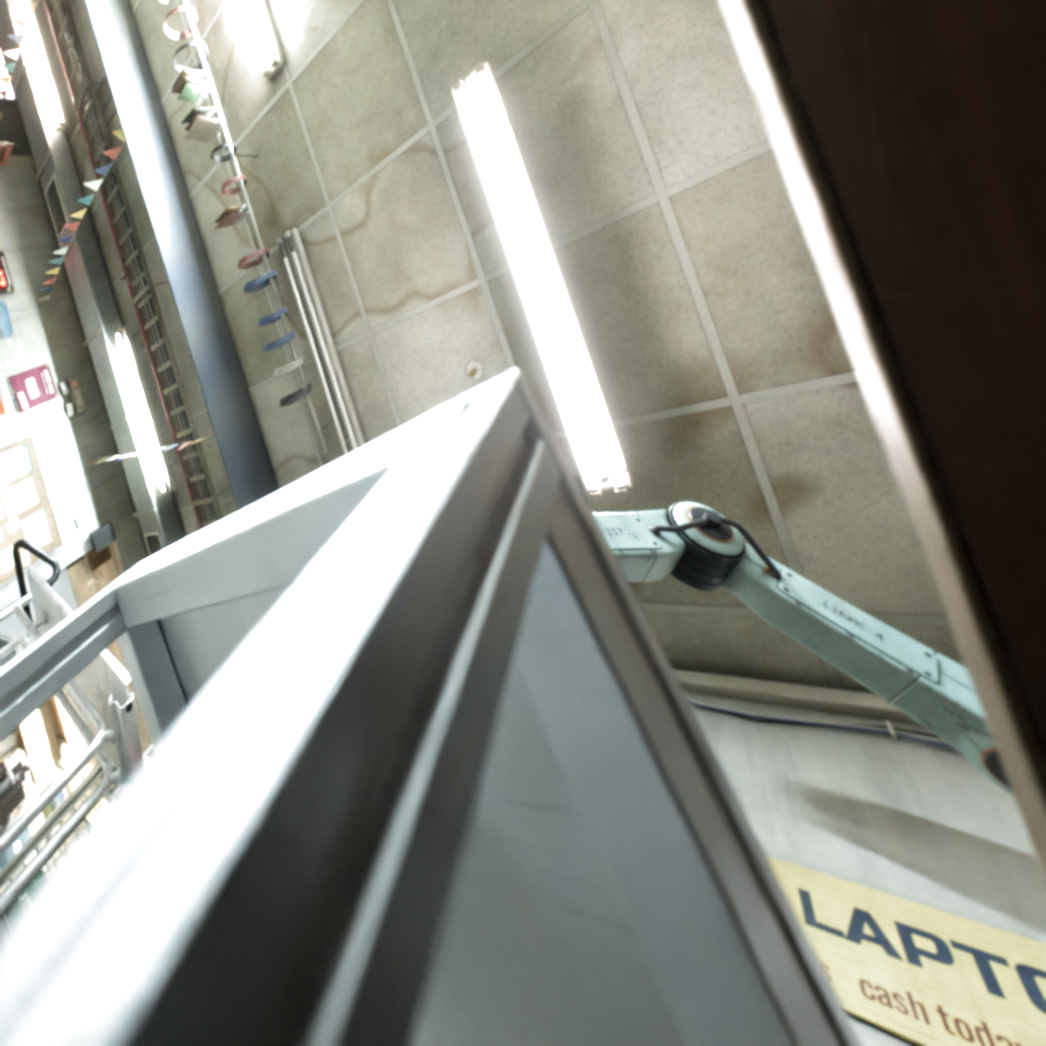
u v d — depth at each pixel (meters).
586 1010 0.224
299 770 0.069
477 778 0.092
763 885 0.167
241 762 0.071
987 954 0.887
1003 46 0.120
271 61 2.340
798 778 1.250
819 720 1.342
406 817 0.079
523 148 1.710
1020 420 0.128
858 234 0.141
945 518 0.139
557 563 0.163
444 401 2.107
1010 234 0.124
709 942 0.151
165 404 3.625
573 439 1.452
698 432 1.511
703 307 1.446
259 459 2.964
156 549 3.912
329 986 0.062
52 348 4.410
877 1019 0.879
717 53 1.331
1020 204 0.122
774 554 1.437
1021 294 0.124
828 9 0.138
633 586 1.718
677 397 1.532
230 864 0.059
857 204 0.140
